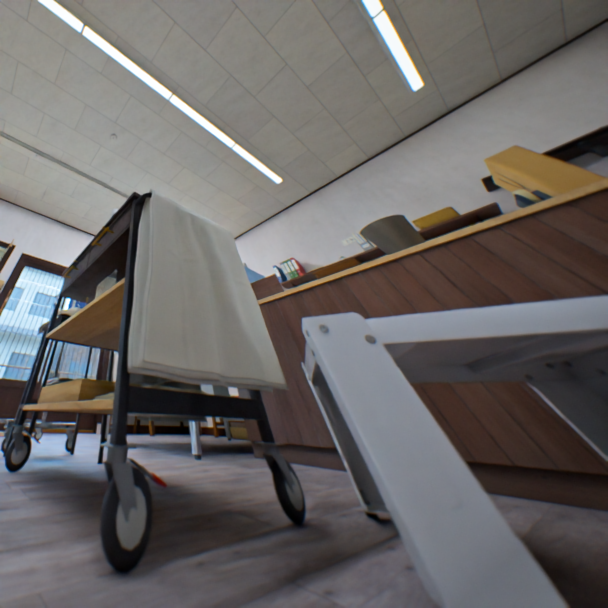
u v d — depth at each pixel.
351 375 0.356
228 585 0.297
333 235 3.239
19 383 2.724
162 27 2.254
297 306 1.553
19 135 3.178
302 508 0.505
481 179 2.143
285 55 2.393
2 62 2.522
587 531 0.516
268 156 3.303
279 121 2.917
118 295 0.716
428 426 0.295
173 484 0.752
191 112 2.817
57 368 1.540
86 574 0.307
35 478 0.755
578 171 0.966
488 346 0.488
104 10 2.173
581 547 0.440
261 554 0.371
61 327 0.997
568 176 0.981
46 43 2.381
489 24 2.162
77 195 4.008
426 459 0.280
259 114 2.859
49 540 0.386
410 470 0.280
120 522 0.333
